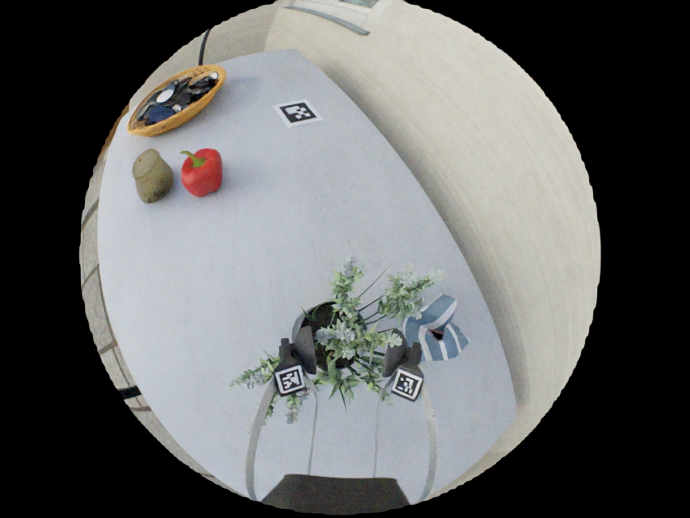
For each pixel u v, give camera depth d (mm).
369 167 504
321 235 422
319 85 563
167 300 309
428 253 480
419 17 314
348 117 543
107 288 260
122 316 263
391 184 507
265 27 874
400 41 451
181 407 255
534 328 478
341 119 533
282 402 317
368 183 489
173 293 316
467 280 494
